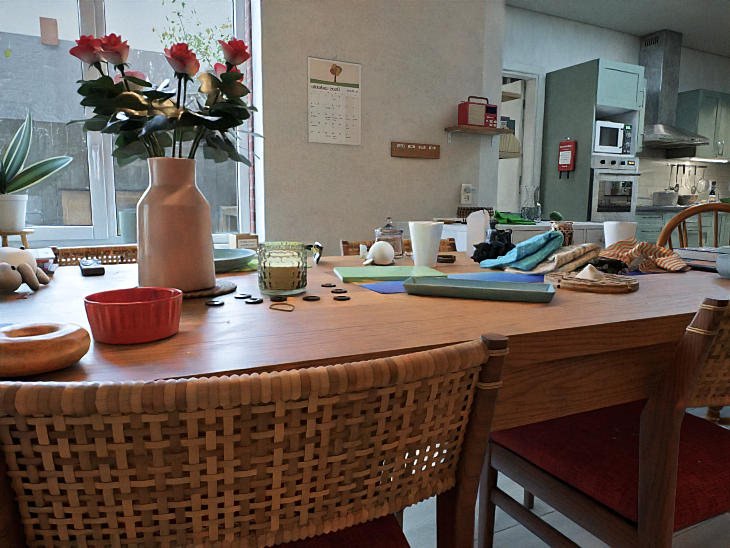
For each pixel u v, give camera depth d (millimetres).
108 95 795
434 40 2891
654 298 909
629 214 4784
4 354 461
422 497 516
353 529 730
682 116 5701
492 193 3219
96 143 2350
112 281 1051
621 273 1169
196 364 521
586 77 4516
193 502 410
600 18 4932
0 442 370
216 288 935
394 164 2875
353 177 2770
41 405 350
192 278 881
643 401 1215
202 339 616
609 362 751
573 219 4725
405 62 2826
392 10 2751
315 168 2665
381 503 491
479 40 3030
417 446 480
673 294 951
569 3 4570
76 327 523
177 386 364
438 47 2909
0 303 819
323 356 552
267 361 533
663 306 838
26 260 926
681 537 1437
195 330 658
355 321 715
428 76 2903
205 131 934
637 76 4644
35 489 390
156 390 360
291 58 2536
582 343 703
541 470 1003
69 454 376
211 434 384
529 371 688
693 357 717
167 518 413
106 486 390
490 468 1123
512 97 3275
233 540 439
